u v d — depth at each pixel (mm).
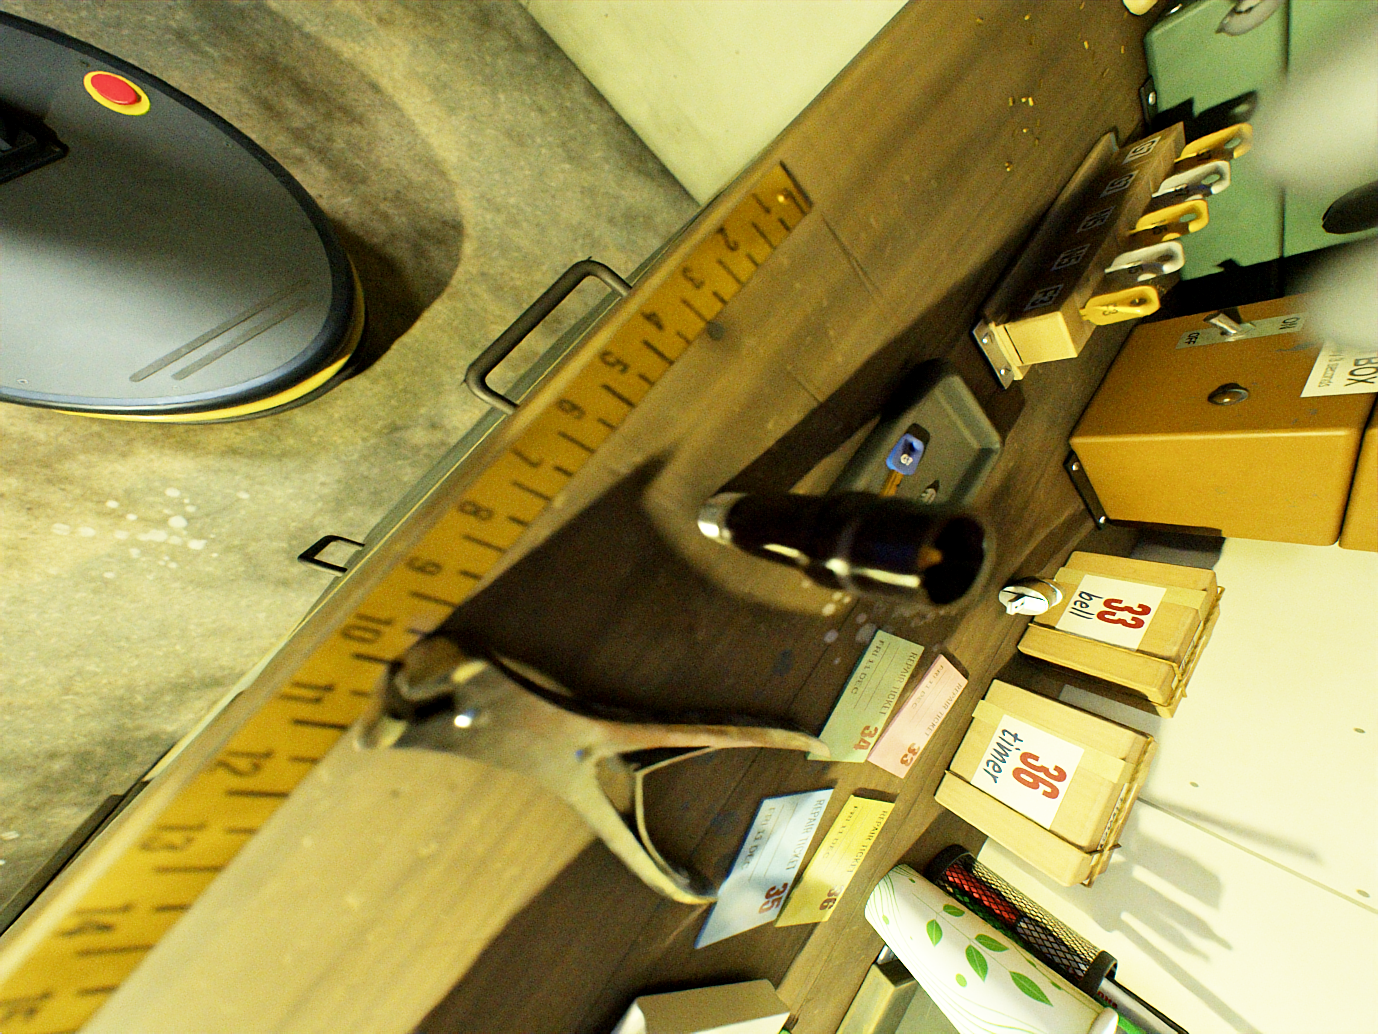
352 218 776
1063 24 226
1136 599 319
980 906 314
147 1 621
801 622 206
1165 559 451
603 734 137
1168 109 291
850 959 299
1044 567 349
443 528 119
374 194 785
